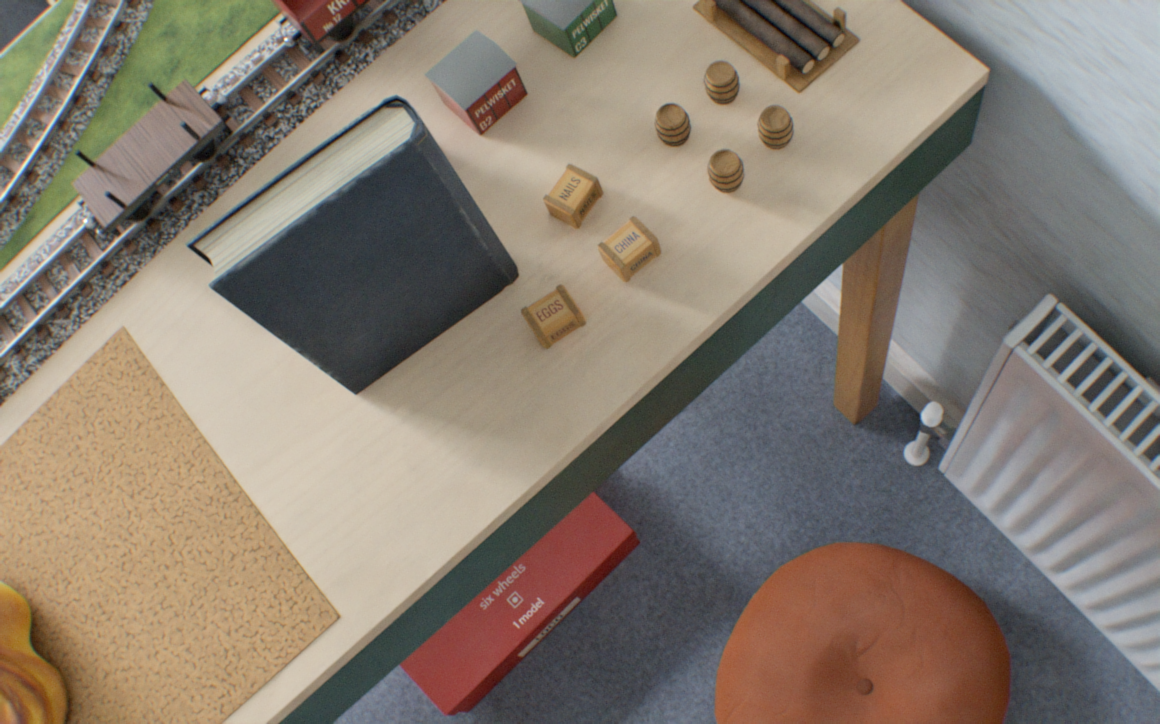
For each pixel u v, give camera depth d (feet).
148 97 2.809
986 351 3.887
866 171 2.376
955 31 2.509
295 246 1.882
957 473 4.254
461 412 2.399
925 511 4.861
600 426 2.344
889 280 3.454
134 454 2.523
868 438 5.000
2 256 2.765
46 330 2.650
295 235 1.857
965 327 3.888
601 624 4.999
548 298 2.355
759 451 5.079
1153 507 2.813
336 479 2.411
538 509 2.473
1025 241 3.019
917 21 2.454
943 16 2.501
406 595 2.311
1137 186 2.350
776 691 4.437
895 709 4.341
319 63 2.696
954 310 3.857
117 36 2.882
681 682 4.861
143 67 2.843
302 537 2.390
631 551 5.048
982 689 4.310
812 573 4.584
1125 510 3.014
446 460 2.376
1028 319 2.876
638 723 4.846
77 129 2.821
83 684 2.391
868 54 2.453
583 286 2.426
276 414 2.482
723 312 2.351
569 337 2.399
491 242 2.265
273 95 2.712
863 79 2.438
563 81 2.579
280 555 2.385
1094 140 2.364
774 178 2.412
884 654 4.411
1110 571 3.521
